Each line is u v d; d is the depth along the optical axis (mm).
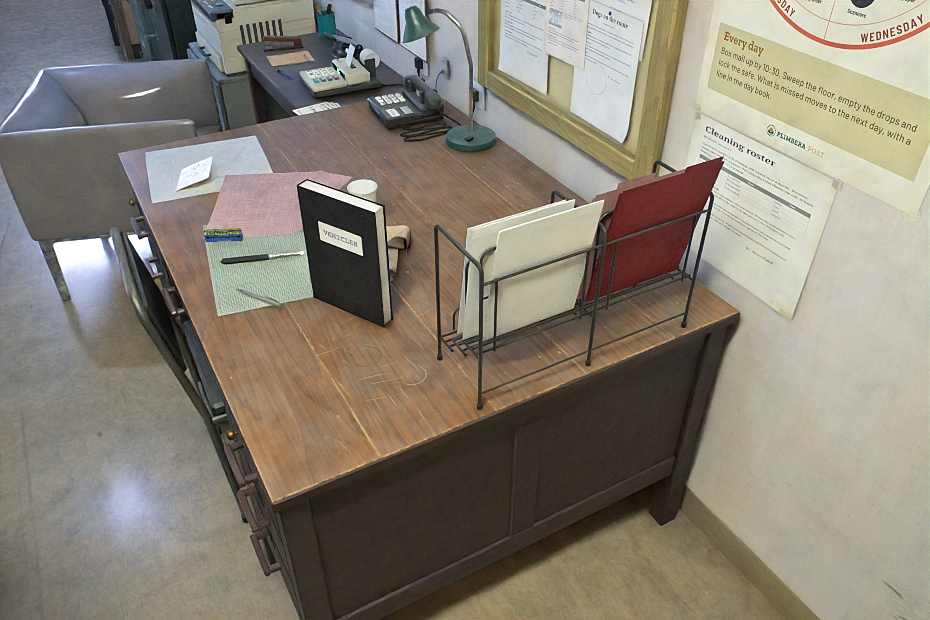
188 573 2091
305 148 2425
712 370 1853
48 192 2784
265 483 1350
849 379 1567
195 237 2003
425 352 1631
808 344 1635
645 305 1760
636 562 2113
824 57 1390
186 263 1906
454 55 2644
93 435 2501
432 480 1561
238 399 1519
